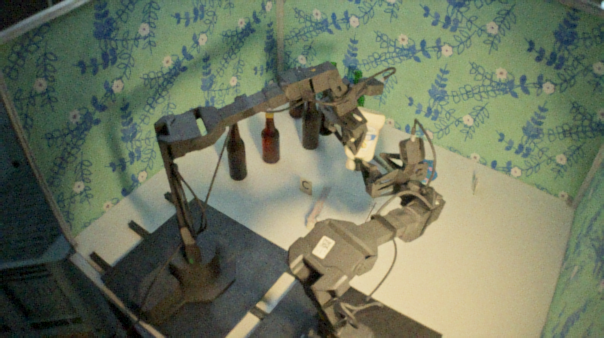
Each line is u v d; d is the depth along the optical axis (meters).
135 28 1.122
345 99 0.925
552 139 1.281
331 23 1.536
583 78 1.116
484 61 1.284
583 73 1.108
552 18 1.081
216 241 1.186
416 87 1.485
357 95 0.963
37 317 1.583
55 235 2.043
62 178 1.107
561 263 1.173
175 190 0.910
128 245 1.208
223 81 1.537
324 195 1.337
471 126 1.440
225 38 1.451
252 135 1.590
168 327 0.996
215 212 1.277
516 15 1.142
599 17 0.980
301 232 1.263
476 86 1.348
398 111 1.586
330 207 1.297
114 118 1.190
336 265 0.616
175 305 1.033
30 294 1.518
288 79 0.883
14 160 2.322
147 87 1.251
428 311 1.072
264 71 1.721
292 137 1.585
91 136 1.143
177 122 0.851
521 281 1.132
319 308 0.725
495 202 1.359
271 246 1.190
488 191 1.396
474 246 1.227
